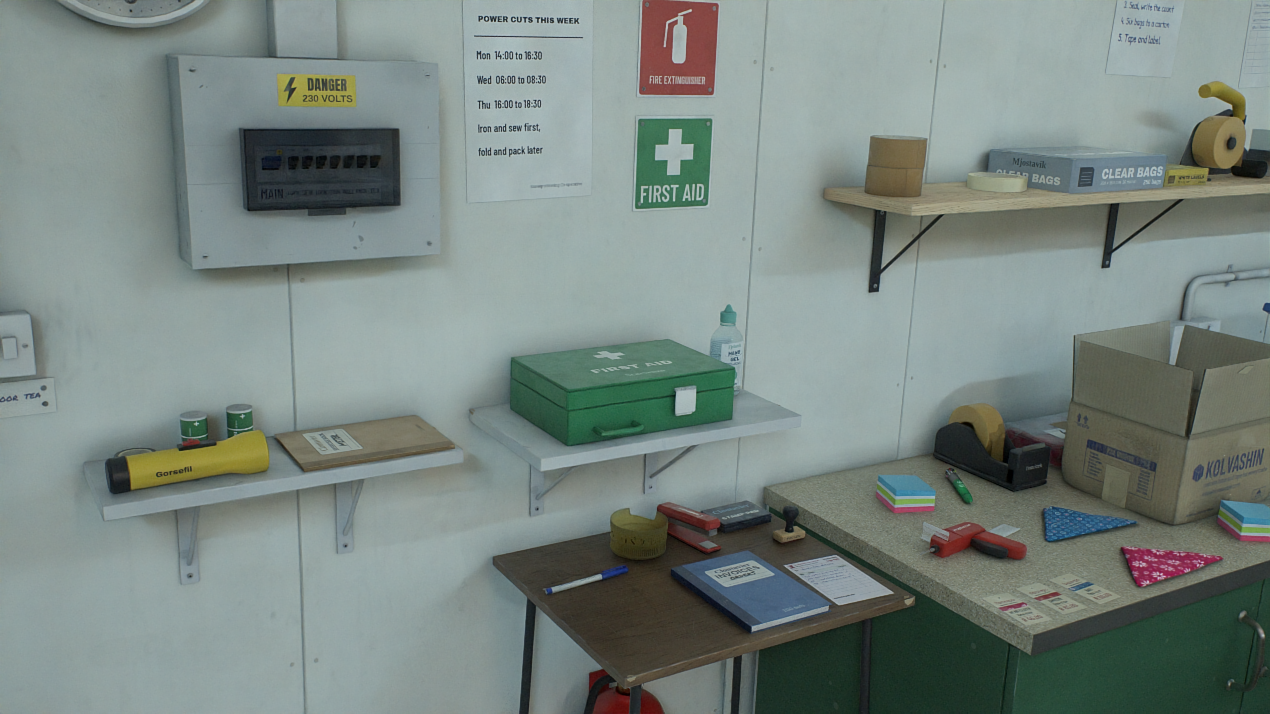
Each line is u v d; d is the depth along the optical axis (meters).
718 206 1.963
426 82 1.572
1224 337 2.257
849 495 2.136
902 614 1.879
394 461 1.579
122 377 1.536
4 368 1.433
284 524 1.700
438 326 1.750
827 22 1.988
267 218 1.507
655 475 2.007
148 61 1.462
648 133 1.856
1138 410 2.079
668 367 1.762
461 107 1.686
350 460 1.555
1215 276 2.712
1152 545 1.971
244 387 1.621
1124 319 2.607
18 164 1.417
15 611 1.539
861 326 2.200
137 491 1.445
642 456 2.007
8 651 1.547
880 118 2.100
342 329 1.674
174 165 1.503
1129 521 2.049
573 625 1.667
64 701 1.600
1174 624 1.874
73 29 1.412
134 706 1.652
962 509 2.092
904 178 1.960
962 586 1.791
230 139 1.460
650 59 1.826
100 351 1.514
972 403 2.415
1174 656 1.896
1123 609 1.750
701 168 1.925
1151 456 2.068
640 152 1.857
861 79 2.056
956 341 2.345
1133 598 1.776
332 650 1.790
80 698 1.610
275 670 1.749
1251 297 2.839
